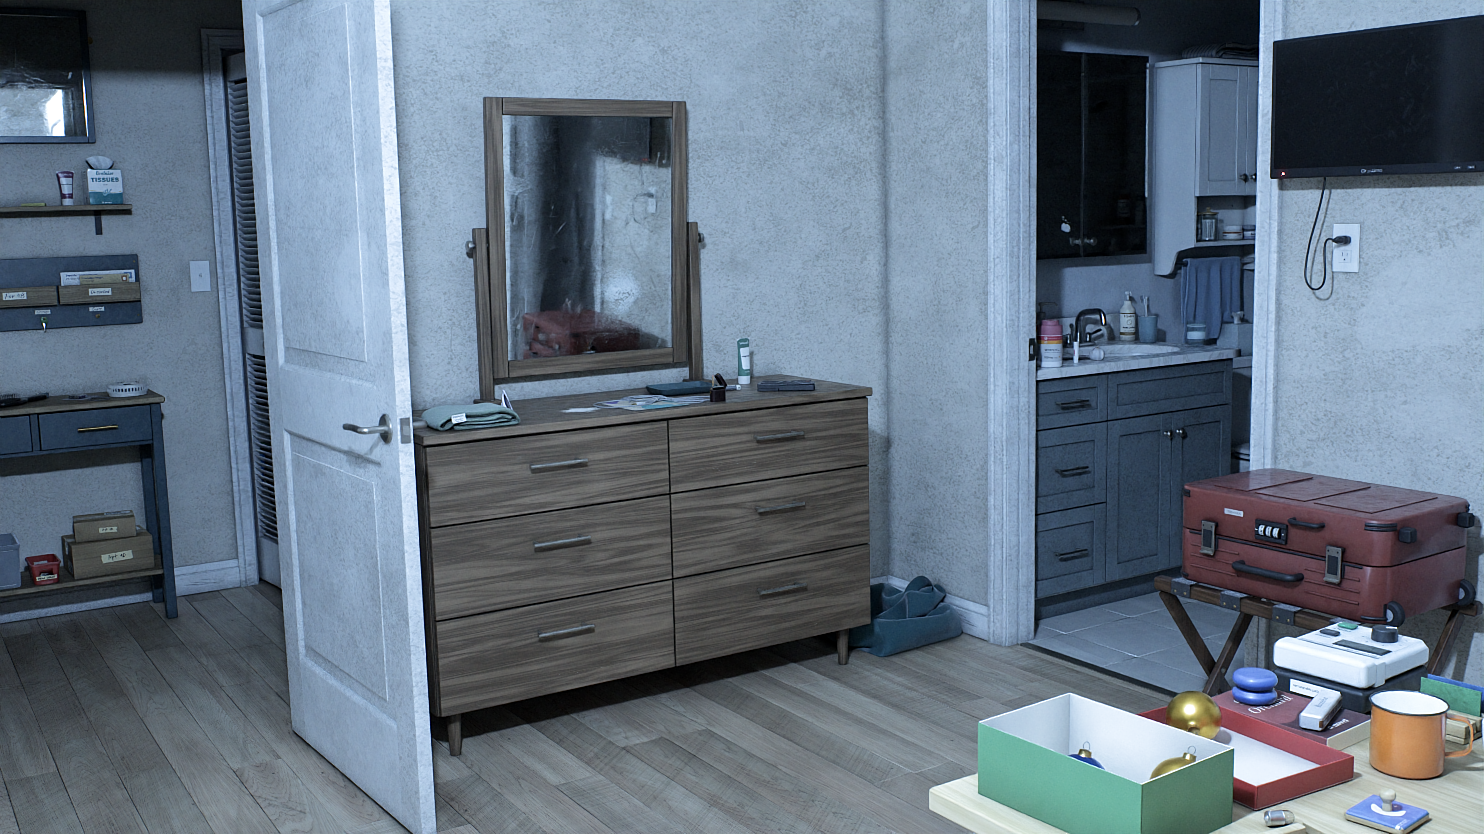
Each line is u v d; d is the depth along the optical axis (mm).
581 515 3754
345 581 3407
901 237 4756
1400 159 3108
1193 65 5307
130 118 5085
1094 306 5403
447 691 3600
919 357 4736
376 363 3092
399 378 3022
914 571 4867
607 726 3887
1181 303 5606
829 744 3717
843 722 3874
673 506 3905
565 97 4140
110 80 5035
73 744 3827
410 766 3173
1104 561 4799
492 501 3613
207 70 5194
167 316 5226
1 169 4877
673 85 4328
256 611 5114
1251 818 1494
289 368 3588
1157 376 4846
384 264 2999
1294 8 3413
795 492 4123
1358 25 3275
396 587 3130
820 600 4214
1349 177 3334
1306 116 3297
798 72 4568
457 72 3956
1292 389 3524
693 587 3968
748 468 4026
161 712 4070
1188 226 5400
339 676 3542
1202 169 5343
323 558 3523
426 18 3892
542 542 3701
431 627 3580
